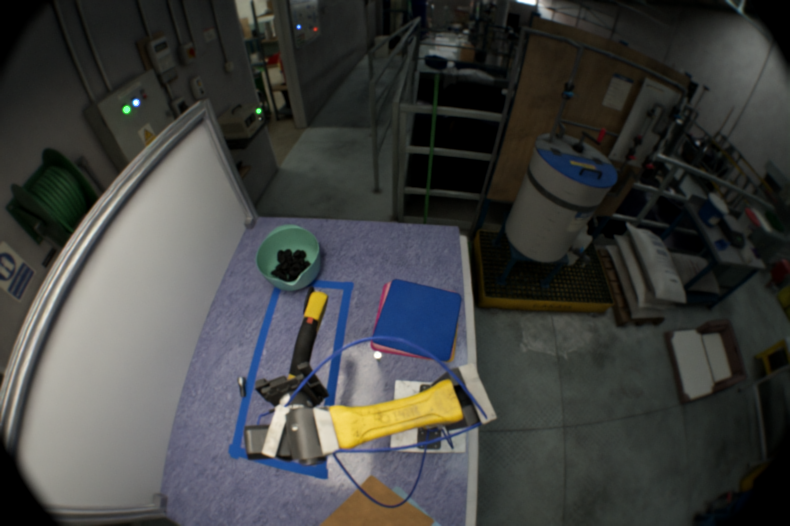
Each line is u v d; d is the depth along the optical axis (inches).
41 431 8.26
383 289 40.27
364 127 136.30
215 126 33.36
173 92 49.85
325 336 35.90
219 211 39.24
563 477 45.74
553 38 38.40
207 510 20.18
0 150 12.96
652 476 39.99
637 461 43.95
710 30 154.42
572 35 38.29
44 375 10.45
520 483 46.41
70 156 27.58
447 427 15.90
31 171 19.98
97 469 12.75
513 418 56.38
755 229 49.23
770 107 104.57
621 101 45.84
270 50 236.05
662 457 42.50
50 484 6.60
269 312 37.80
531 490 44.98
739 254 46.90
